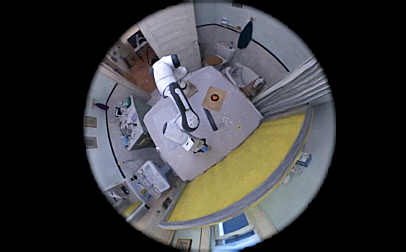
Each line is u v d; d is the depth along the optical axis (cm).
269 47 61.3
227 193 35.7
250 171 40.8
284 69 70.0
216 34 108.9
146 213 37.1
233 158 74.0
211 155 92.9
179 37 77.1
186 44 99.6
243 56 122.7
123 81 78.9
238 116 96.4
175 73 54.9
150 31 35.1
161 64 26.6
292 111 41.2
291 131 36.1
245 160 56.1
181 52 116.1
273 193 37.3
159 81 29.5
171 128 37.2
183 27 57.5
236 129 95.2
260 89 145.3
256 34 55.5
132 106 96.7
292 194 21.2
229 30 79.6
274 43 47.4
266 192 18.7
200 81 100.9
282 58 58.3
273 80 108.0
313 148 28.6
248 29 51.7
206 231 28.9
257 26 38.5
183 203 46.1
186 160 92.6
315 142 28.9
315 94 21.1
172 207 40.2
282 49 45.1
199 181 73.7
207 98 98.5
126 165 71.5
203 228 33.8
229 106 97.5
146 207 48.1
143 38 116.0
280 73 83.0
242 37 76.6
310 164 23.6
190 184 81.2
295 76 31.4
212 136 94.8
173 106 98.2
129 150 92.6
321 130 24.8
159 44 71.5
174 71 51.4
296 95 42.9
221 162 87.7
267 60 86.1
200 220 19.5
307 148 36.6
